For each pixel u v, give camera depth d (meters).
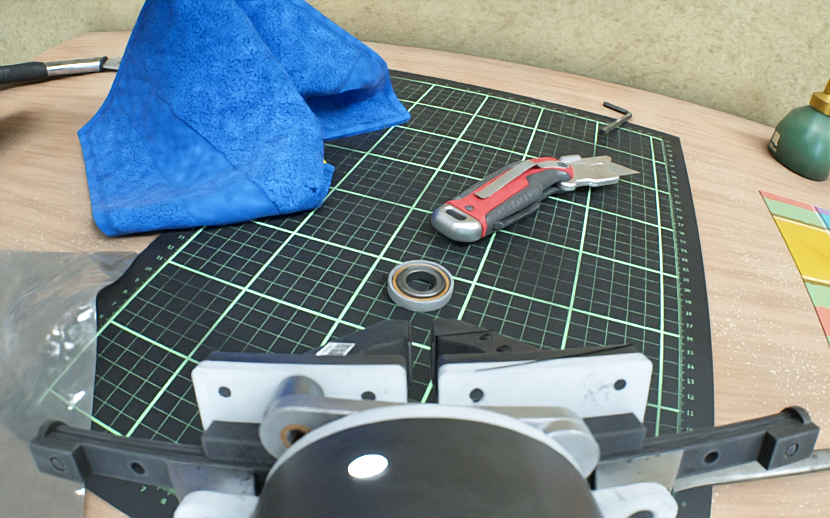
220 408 0.097
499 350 0.134
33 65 0.434
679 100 0.529
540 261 0.281
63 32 0.624
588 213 0.322
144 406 0.184
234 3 0.280
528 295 0.259
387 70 0.379
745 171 0.408
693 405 0.208
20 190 0.294
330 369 0.098
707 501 0.168
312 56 0.320
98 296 0.227
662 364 0.228
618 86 0.532
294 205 0.282
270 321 0.230
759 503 0.166
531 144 0.389
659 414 0.204
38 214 0.275
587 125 0.430
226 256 0.261
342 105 0.383
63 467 0.085
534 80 0.510
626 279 0.275
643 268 0.284
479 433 0.066
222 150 0.302
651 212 0.331
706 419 0.202
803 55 0.458
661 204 0.341
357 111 0.389
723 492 0.173
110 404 0.181
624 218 0.322
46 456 0.084
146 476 0.090
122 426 0.174
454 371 0.096
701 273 0.285
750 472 0.173
